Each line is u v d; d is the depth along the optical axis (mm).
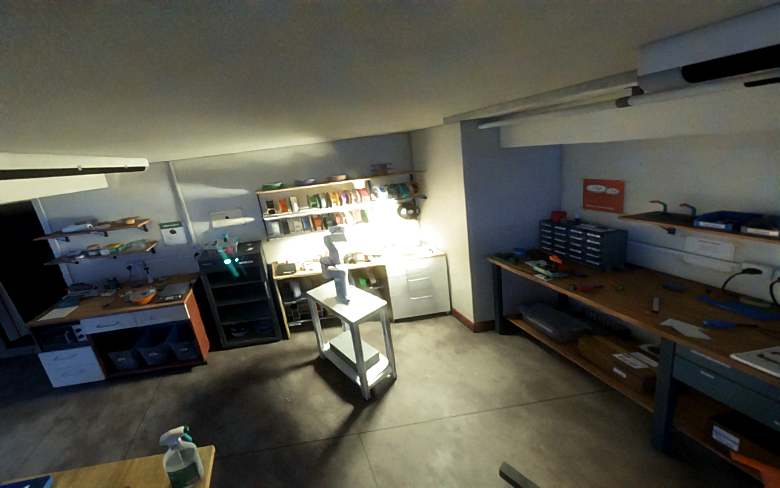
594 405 1480
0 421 1857
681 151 1363
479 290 2082
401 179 2510
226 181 2394
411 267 2261
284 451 1441
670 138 1389
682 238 1427
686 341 1052
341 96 576
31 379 2235
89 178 2101
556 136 1497
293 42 281
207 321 2360
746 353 956
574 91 824
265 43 276
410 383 1758
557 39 377
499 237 2002
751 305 1196
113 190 2338
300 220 2518
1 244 3452
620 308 1279
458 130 1833
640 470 1184
